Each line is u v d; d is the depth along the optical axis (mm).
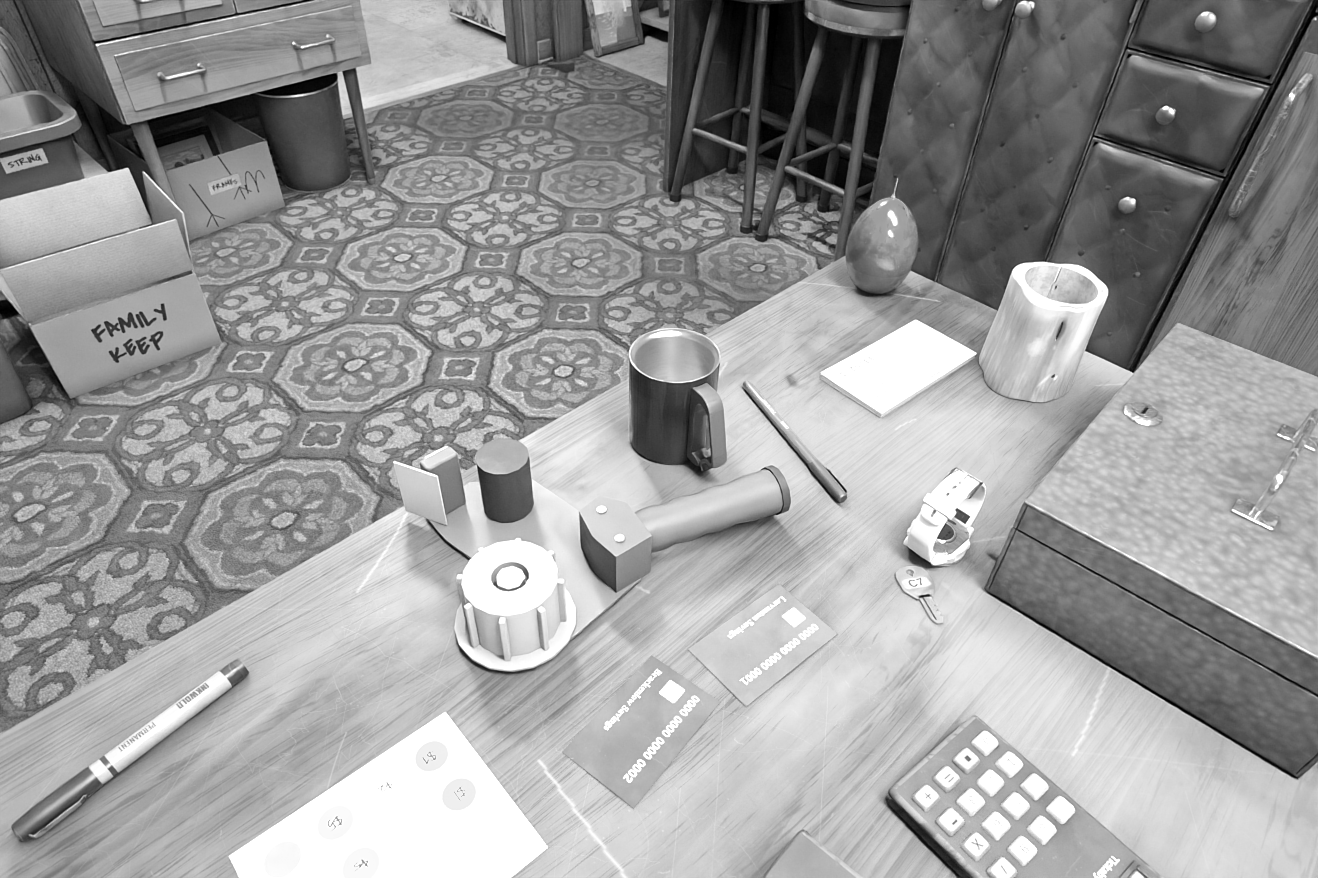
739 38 2539
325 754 502
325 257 2334
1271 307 1582
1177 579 496
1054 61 1661
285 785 488
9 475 1697
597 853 464
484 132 2971
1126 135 1630
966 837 460
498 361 2007
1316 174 1443
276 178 2483
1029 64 1702
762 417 735
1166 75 1538
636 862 461
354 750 504
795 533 638
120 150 2389
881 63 2409
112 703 523
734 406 745
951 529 622
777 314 852
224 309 2140
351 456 1759
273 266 2295
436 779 491
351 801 481
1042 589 564
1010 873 444
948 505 580
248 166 2406
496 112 3103
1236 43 1445
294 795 484
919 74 1871
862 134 2094
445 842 466
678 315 2164
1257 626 473
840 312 857
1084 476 558
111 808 476
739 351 805
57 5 2011
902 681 547
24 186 2020
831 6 1944
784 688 541
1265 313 1594
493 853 462
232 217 2442
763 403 737
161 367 1962
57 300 1748
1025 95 1731
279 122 2451
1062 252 1824
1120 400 617
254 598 583
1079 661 560
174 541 1581
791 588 600
